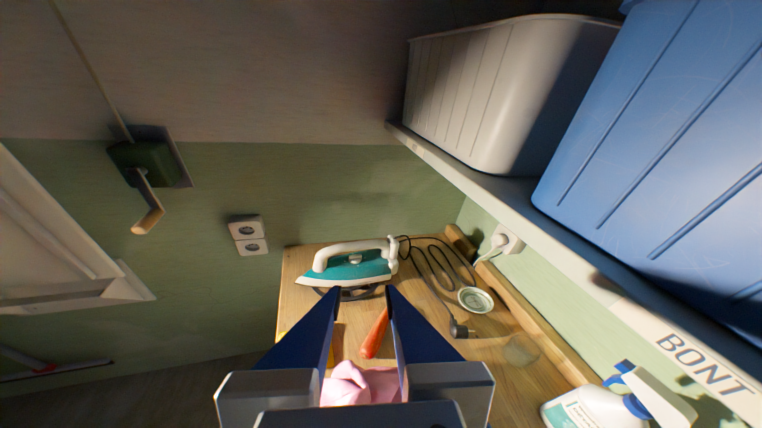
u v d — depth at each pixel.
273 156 0.638
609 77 0.179
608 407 0.365
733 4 0.124
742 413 0.121
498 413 0.476
